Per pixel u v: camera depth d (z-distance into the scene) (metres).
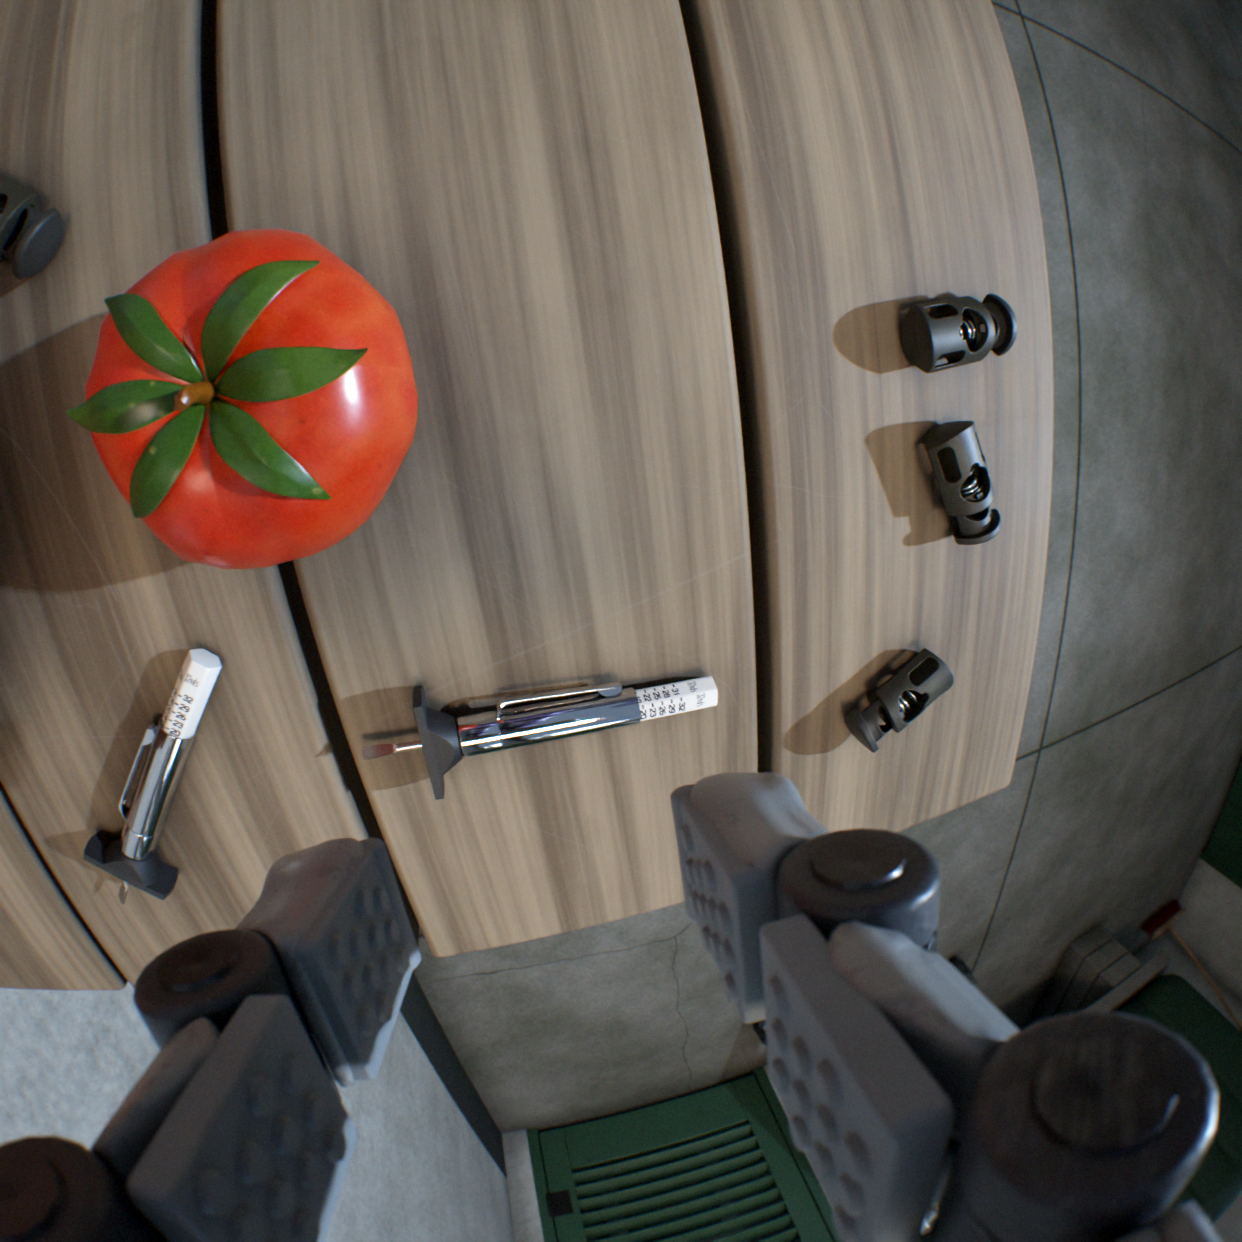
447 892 0.159
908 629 0.161
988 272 0.130
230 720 0.130
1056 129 0.881
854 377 0.133
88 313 0.094
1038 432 0.149
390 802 0.146
